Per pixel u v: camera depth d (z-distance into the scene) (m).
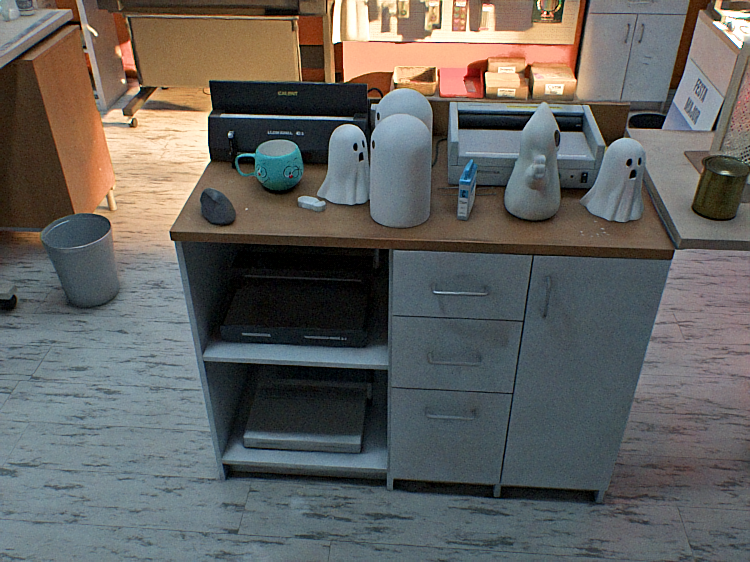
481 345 1.847
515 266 1.701
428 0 4.227
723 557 2.039
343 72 5.047
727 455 2.338
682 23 4.267
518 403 1.953
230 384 2.282
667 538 2.090
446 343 1.852
